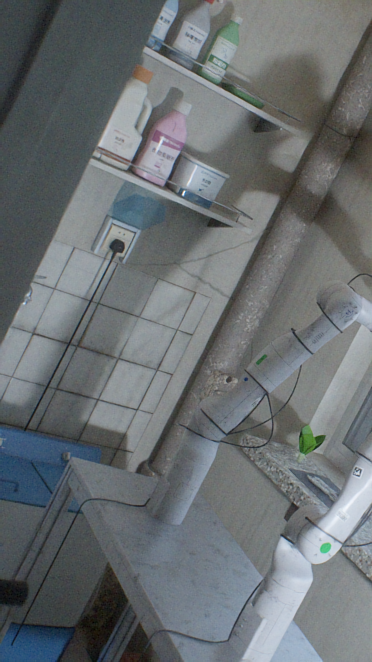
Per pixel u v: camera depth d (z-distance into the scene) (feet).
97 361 10.696
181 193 10.028
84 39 2.251
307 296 11.121
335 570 9.702
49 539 8.669
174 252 10.710
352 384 10.659
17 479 9.686
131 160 9.646
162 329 10.999
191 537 8.271
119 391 10.997
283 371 8.172
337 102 10.866
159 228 10.497
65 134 2.352
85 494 8.206
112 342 10.708
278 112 10.763
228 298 11.336
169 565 7.578
